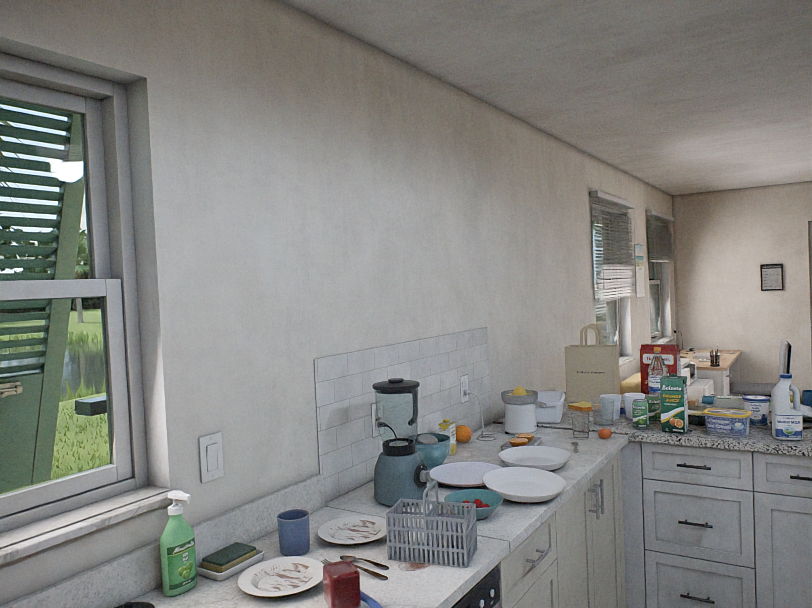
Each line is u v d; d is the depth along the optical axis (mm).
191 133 1608
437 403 2612
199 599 1410
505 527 1746
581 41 2321
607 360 3349
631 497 2755
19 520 1319
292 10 1932
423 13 2022
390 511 1592
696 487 2613
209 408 1639
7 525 1299
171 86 1561
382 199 2316
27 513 1333
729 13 2123
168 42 1556
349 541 1650
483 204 3022
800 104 3349
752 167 5352
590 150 4336
